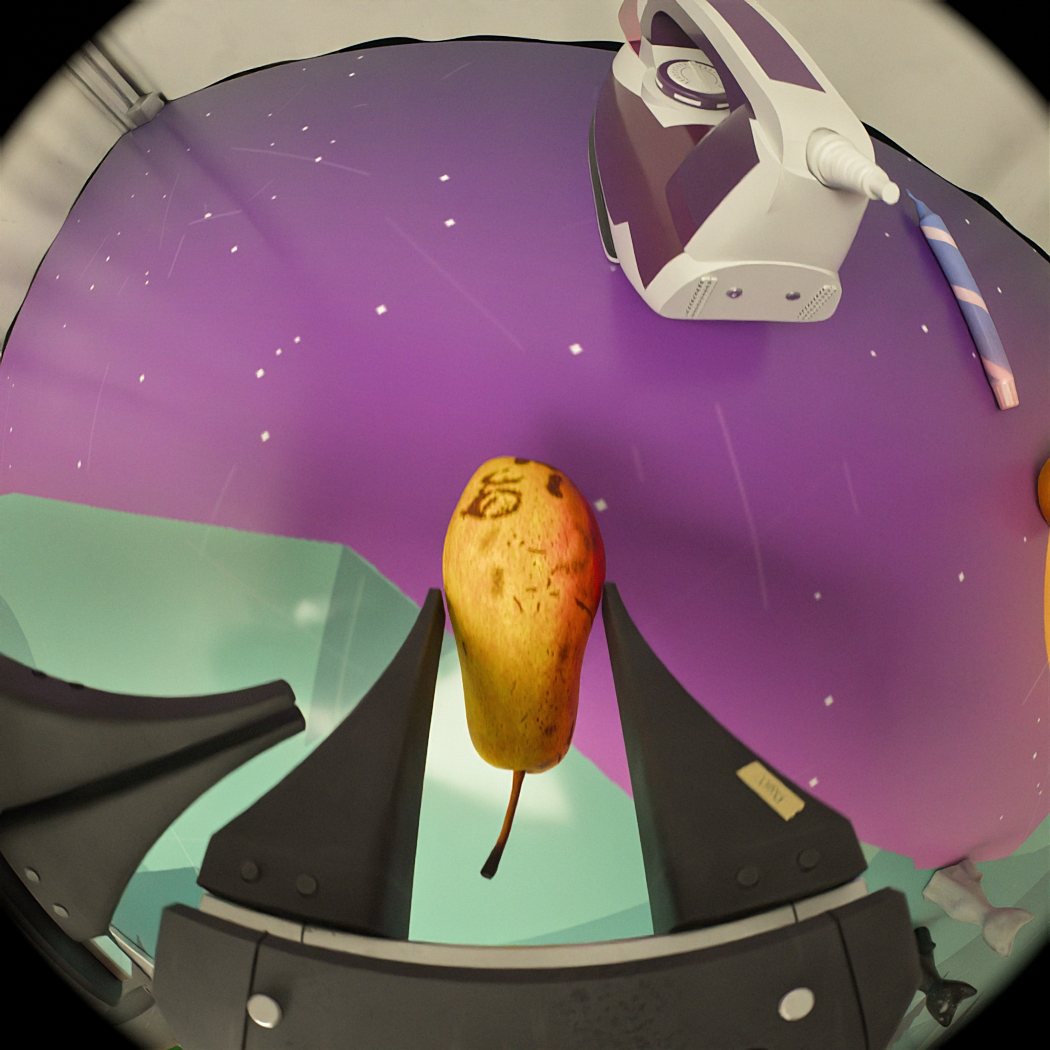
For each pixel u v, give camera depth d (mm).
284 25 245
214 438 263
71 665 258
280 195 279
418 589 248
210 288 274
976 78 129
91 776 62
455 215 267
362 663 247
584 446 250
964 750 220
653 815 80
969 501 235
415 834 90
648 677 110
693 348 252
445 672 244
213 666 251
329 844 69
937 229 231
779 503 243
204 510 259
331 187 276
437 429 255
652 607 242
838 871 58
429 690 121
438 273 263
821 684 233
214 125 299
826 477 243
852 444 243
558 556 136
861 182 89
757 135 109
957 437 239
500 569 134
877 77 204
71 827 54
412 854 85
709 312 199
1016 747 215
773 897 57
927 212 235
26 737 52
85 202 311
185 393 267
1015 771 212
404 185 272
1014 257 247
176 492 262
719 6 103
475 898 232
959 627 229
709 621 240
